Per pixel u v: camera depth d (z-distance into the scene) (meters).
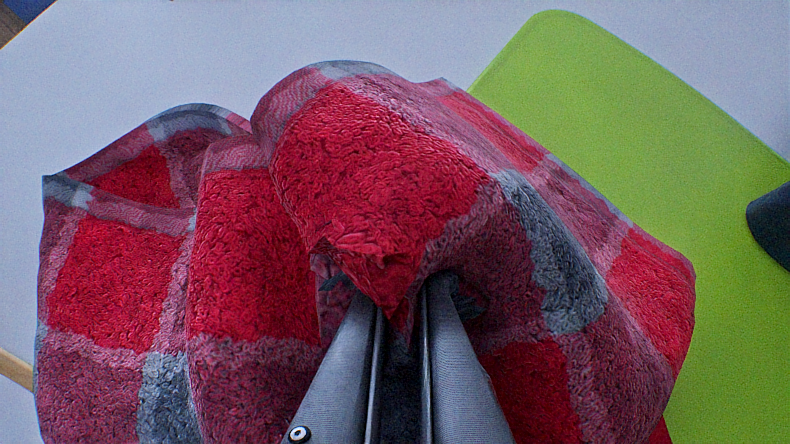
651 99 0.195
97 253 0.149
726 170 0.181
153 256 0.152
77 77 0.206
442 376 0.078
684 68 0.208
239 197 0.117
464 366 0.080
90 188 0.157
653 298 0.142
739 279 0.162
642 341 0.124
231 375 0.097
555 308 0.107
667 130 0.189
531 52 0.203
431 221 0.097
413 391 0.115
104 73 0.206
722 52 0.215
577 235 0.146
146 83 0.203
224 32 0.213
